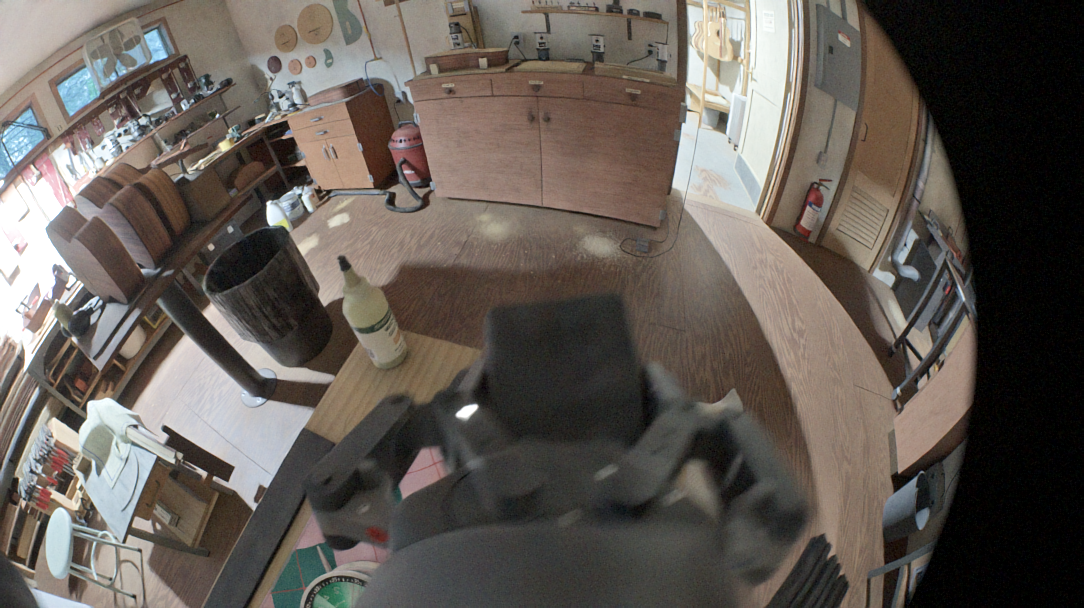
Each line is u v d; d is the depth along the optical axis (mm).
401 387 436
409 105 2248
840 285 1027
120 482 808
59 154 1133
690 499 57
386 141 2432
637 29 1121
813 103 668
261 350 1715
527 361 142
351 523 78
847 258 1087
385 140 2417
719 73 2503
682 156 2194
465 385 134
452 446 101
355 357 484
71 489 1217
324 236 2302
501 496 64
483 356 337
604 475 73
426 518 69
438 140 1804
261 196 3008
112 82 1194
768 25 658
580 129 1382
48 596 476
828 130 692
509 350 146
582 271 1572
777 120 1029
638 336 1276
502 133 1602
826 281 1089
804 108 748
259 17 1823
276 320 1295
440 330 1531
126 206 681
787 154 1054
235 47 2064
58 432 1079
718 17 1528
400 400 123
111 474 831
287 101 2527
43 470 916
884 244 690
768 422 863
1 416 905
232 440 1387
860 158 575
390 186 2582
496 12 1419
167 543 857
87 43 833
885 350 643
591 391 129
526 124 1499
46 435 981
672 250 1532
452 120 1659
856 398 669
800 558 150
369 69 2081
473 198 2046
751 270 1315
